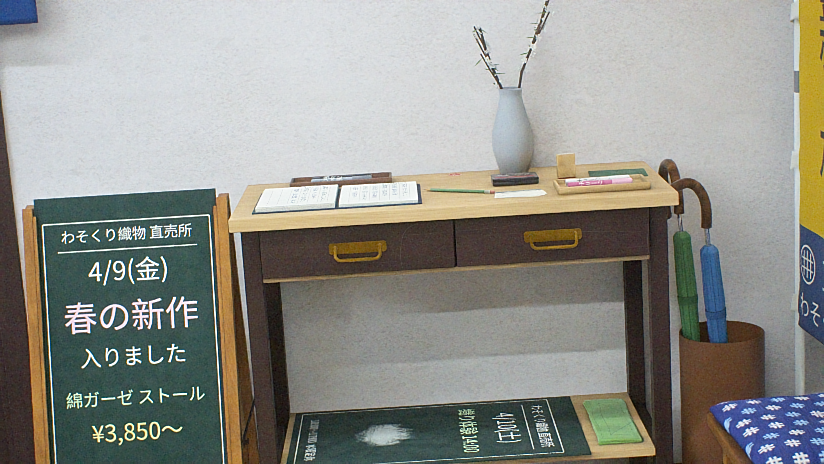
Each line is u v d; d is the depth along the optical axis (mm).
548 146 3597
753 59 3562
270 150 3587
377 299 3667
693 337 3550
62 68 3539
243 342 3504
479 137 3589
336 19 3526
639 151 3603
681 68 3563
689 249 3516
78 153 3581
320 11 3522
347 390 3713
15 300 3637
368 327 3681
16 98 3552
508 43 3544
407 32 3535
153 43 3531
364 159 3596
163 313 3323
